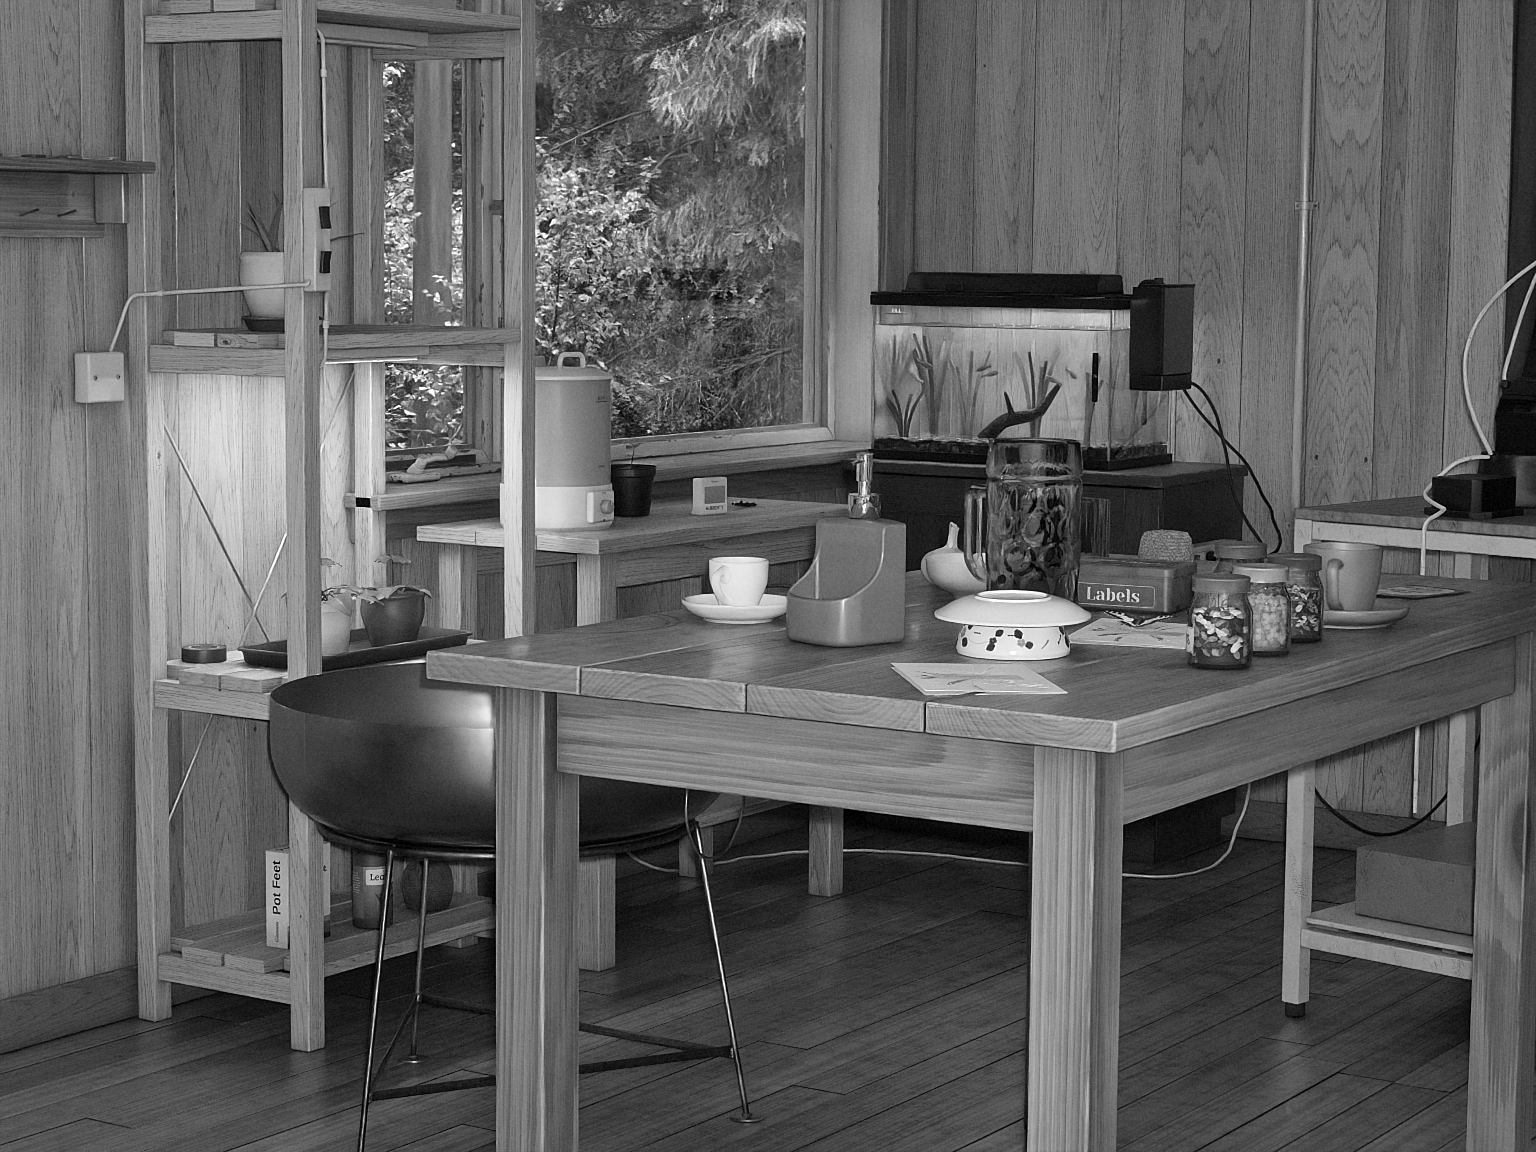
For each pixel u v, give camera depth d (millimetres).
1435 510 4368
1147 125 5926
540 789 2963
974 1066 4272
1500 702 3563
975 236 6154
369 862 4532
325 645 4441
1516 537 4245
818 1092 4138
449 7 4508
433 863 4689
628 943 5005
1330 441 5776
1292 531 5811
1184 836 5781
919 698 2679
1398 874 4507
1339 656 2972
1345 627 3189
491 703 4253
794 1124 3984
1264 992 4711
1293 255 5784
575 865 3013
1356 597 3201
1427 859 4472
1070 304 5666
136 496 4402
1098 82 5975
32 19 4226
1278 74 5769
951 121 6161
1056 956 2666
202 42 4503
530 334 4623
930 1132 3953
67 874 4389
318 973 4318
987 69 6106
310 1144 3881
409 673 4209
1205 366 5903
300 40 4160
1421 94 5619
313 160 4196
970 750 2717
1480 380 5605
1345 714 3135
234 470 4620
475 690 4247
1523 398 4471
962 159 6155
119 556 4432
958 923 5172
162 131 4447
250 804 4699
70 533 4350
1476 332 5602
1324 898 5389
